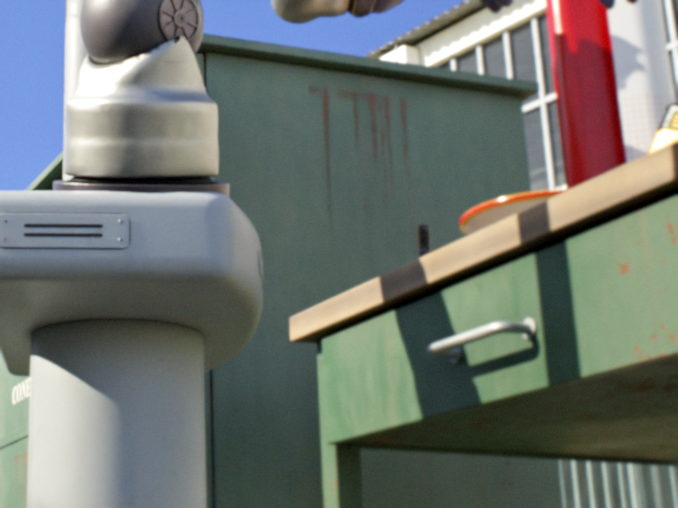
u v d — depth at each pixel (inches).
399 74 99.17
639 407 60.88
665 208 50.15
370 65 97.99
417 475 90.26
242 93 95.37
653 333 50.00
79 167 48.27
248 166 93.68
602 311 52.78
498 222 59.02
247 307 49.53
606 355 52.27
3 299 48.62
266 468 87.16
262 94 95.84
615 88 75.12
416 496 89.76
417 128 98.96
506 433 68.85
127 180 47.50
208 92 94.55
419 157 98.22
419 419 64.07
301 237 93.21
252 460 87.04
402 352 66.14
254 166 93.83
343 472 72.33
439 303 63.57
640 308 50.80
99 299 48.46
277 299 91.17
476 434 69.29
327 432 72.27
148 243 45.89
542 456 76.14
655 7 74.58
